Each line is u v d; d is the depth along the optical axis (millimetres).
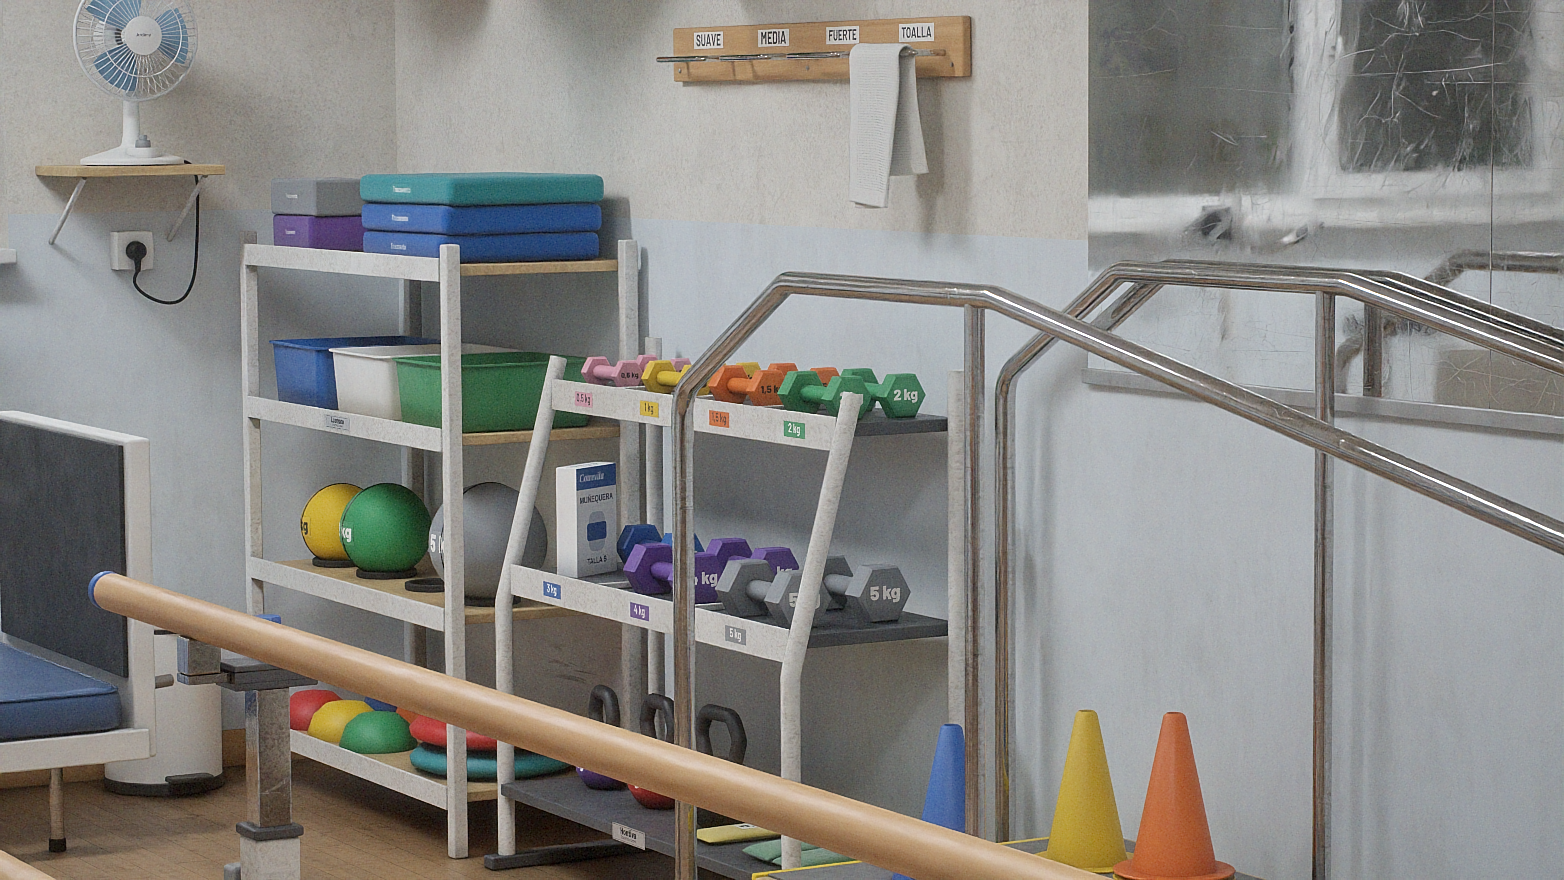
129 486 5375
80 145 7760
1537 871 5002
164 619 4160
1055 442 5952
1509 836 5048
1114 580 5829
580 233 7142
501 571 7087
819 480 6606
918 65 6214
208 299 7926
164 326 7882
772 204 6702
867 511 6468
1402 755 5237
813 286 5286
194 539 7951
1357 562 5302
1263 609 5499
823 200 6545
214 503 7968
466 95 7795
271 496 8032
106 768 7749
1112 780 5861
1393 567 5233
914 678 6361
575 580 6653
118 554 5402
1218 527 5585
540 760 7182
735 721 6420
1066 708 5963
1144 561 5756
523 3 7540
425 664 8063
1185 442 5647
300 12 7982
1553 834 4970
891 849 2821
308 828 7331
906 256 6315
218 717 7771
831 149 6513
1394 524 5226
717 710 6456
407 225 7134
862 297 5182
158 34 7588
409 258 7052
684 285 7006
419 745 7304
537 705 3387
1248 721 5545
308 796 7671
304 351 7626
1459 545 5107
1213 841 5636
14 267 7708
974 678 4986
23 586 5786
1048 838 5763
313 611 8101
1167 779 5308
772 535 6763
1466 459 5086
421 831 7293
